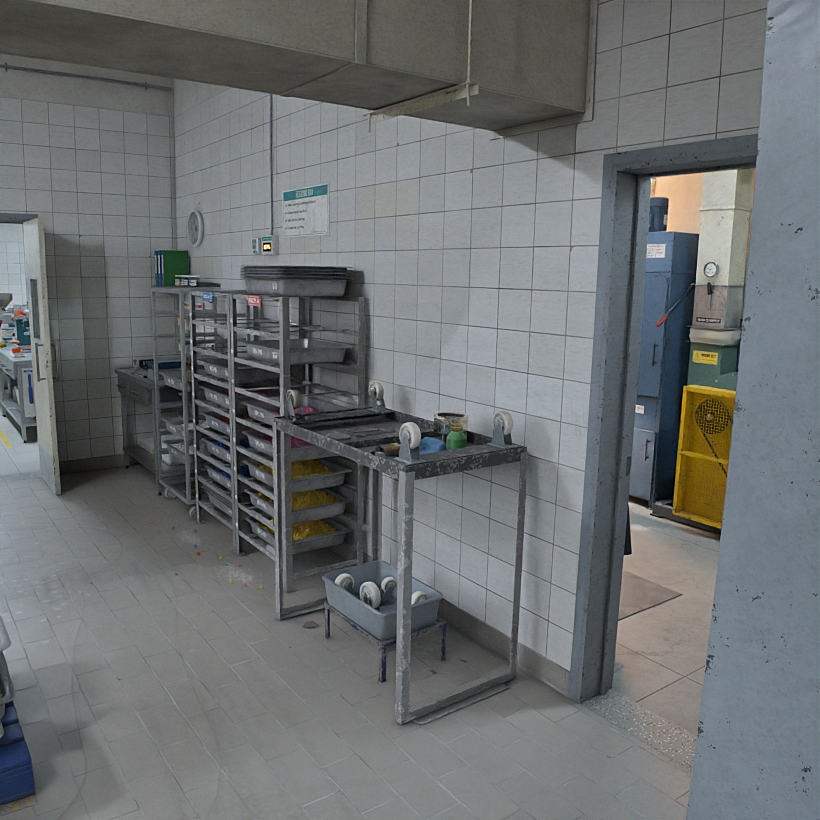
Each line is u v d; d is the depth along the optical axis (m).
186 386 4.983
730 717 0.884
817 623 0.786
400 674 2.811
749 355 0.825
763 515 0.828
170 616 3.722
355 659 3.349
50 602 3.833
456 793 2.471
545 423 3.041
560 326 2.923
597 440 2.818
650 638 3.582
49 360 5.484
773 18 0.761
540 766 2.617
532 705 3.003
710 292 5.173
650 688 3.135
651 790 2.488
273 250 4.864
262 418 4.185
